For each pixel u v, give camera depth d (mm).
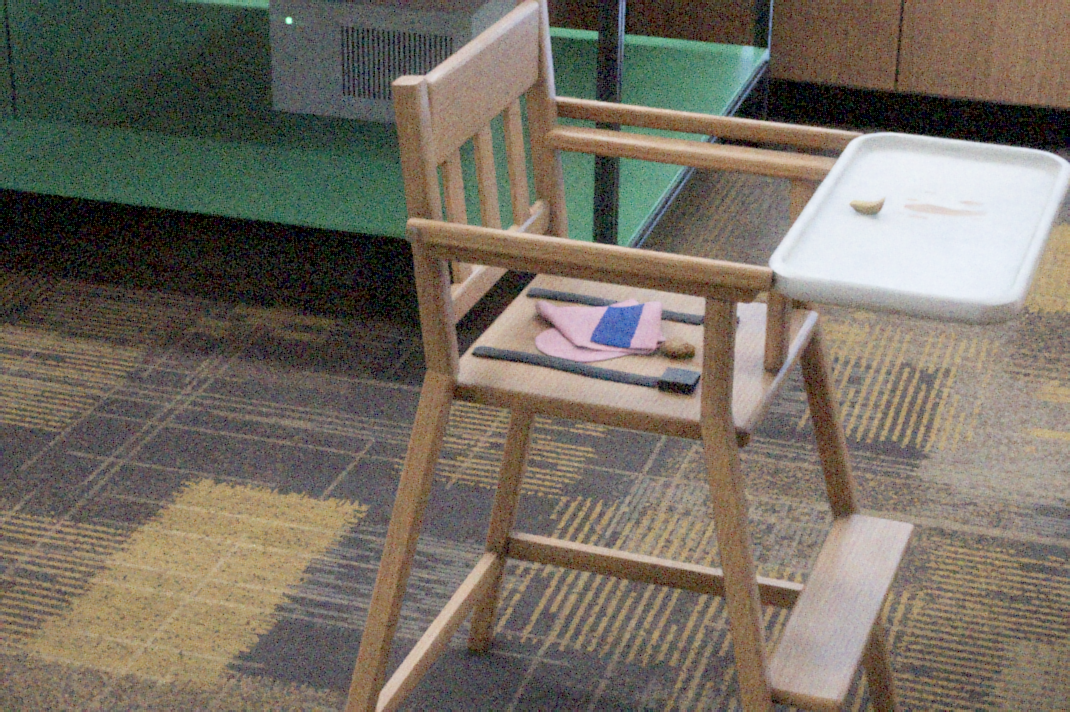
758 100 4635
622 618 2963
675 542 3152
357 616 2959
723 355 2123
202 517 3202
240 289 3969
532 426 2695
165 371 3651
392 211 3693
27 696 2776
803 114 4877
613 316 2408
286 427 3469
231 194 3757
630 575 2744
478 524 3193
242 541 3139
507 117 2394
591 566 2758
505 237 2126
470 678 2826
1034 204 2251
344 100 4115
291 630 2925
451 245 2149
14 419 3483
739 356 2340
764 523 3206
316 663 2853
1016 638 2929
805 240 2151
